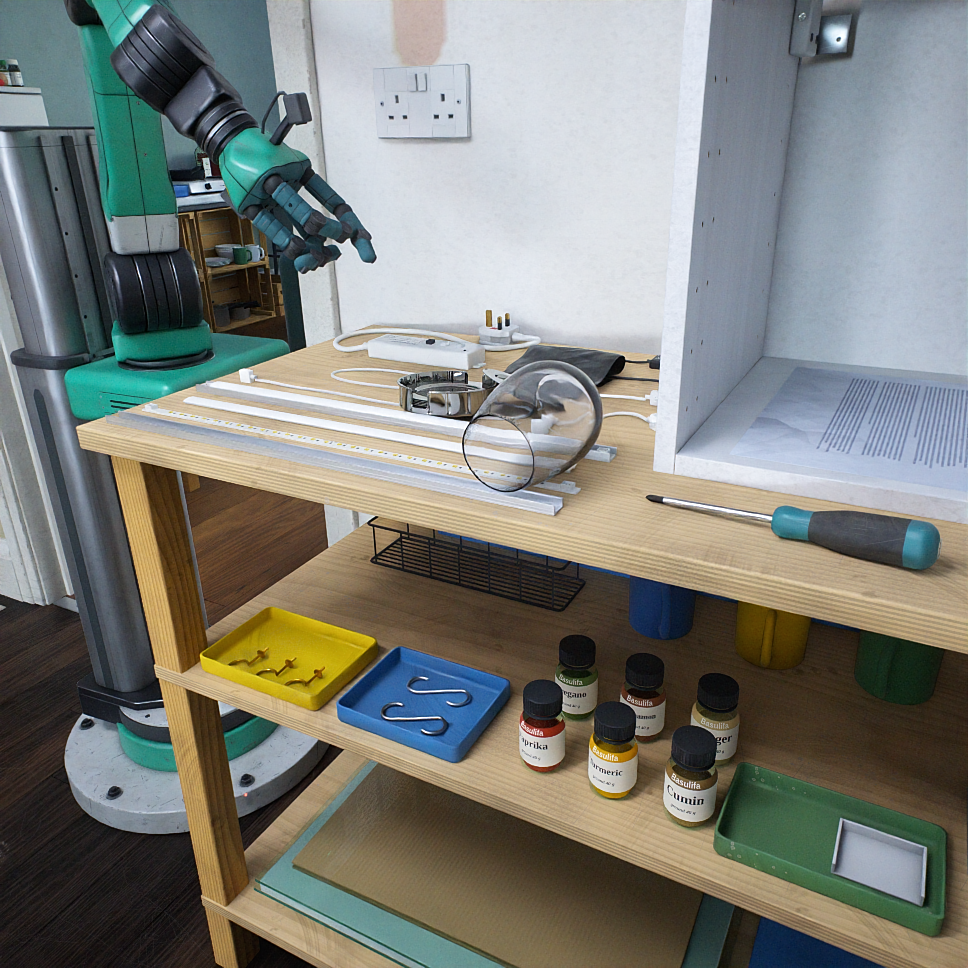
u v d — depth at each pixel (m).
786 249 0.922
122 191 1.122
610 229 1.053
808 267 0.918
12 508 1.952
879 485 0.628
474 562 1.175
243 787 1.407
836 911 0.659
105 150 1.088
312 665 0.959
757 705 0.885
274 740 1.511
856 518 0.554
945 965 0.619
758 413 0.786
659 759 0.813
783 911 0.662
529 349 1.013
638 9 0.949
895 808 0.754
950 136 0.818
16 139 1.134
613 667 0.949
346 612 1.067
